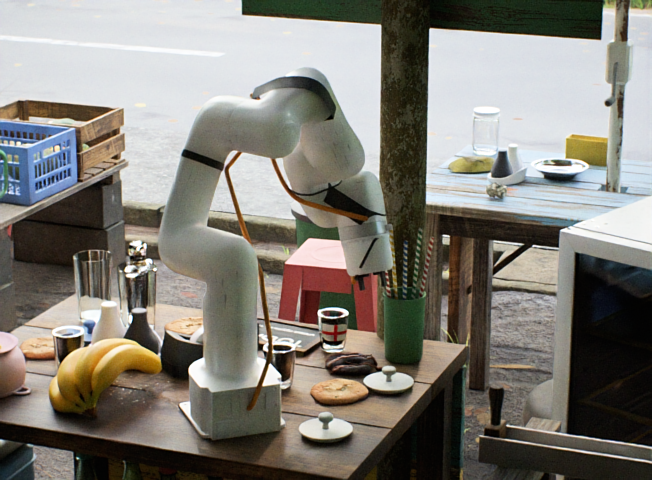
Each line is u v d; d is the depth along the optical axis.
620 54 4.373
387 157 2.788
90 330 2.874
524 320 5.620
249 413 2.484
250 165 7.326
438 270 4.474
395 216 2.807
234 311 2.474
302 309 5.091
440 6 2.772
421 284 2.754
